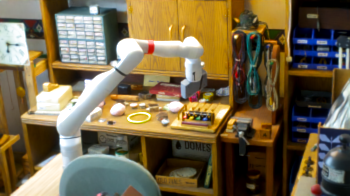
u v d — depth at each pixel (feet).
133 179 6.661
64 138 8.594
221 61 9.930
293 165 10.489
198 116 9.668
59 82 11.446
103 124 9.922
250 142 9.250
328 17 9.147
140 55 8.104
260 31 9.516
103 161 6.807
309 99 9.969
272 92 9.469
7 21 12.300
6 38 10.497
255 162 10.349
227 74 9.982
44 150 11.107
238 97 9.959
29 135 10.593
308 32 9.692
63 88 10.763
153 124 9.807
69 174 6.972
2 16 12.295
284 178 10.220
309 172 7.707
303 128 9.848
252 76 9.683
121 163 6.726
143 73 10.522
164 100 10.708
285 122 9.821
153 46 8.386
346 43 8.169
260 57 9.566
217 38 9.800
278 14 10.307
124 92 10.974
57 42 11.261
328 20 9.163
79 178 6.935
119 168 6.723
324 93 10.078
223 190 9.966
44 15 10.772
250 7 10.430
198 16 9.768
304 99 10.062
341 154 4.995
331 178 5.017
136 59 8.108
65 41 10.926
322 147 6.315
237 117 10.008
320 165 6.401
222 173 9.811
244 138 9.133
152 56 10.337
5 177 11.142
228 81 10.977
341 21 9.097
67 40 11.016
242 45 9.432
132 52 8.040
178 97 10.599
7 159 11.747
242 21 9.569
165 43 8.438
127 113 10.283
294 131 9.923
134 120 9.997
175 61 10.222
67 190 7.031
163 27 10.058
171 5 9.858
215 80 11.059
